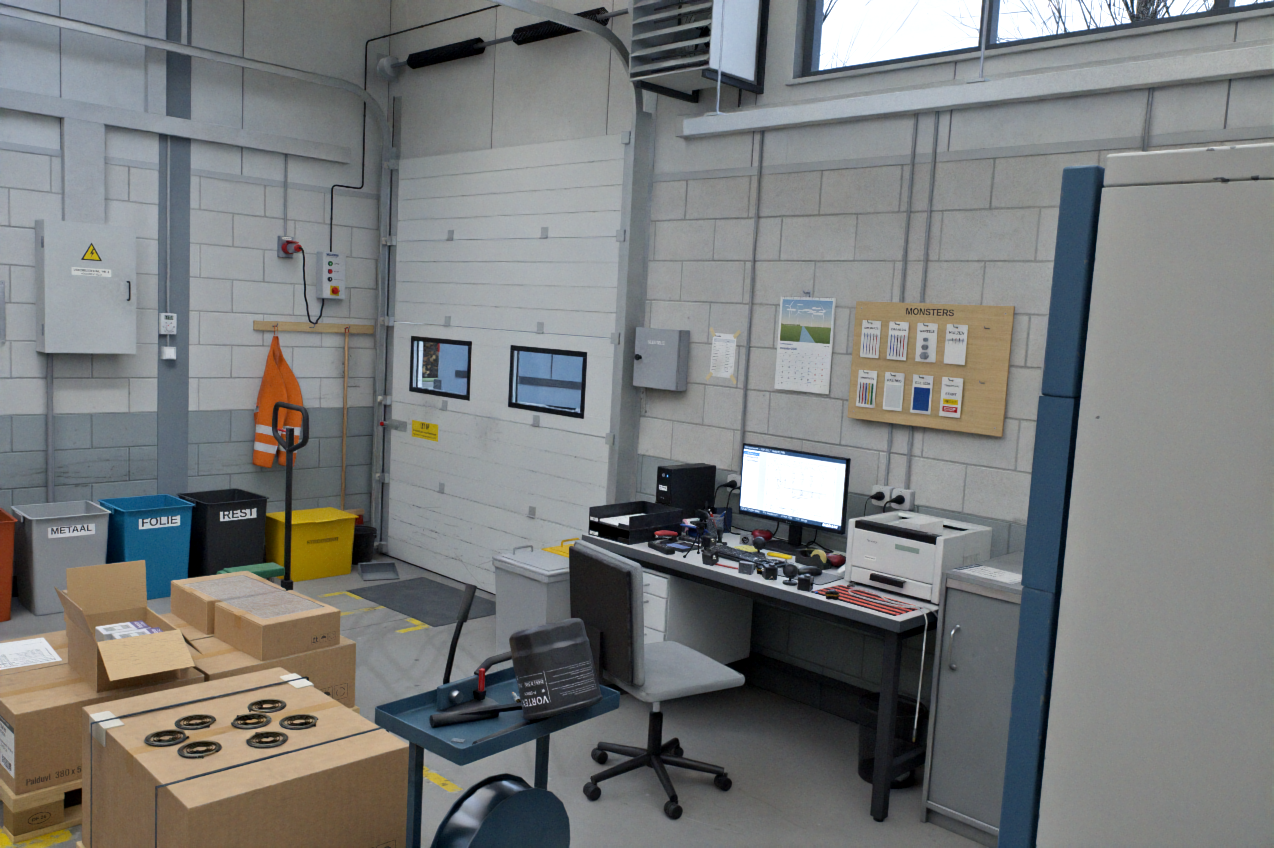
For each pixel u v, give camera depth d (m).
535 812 2.481
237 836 2.477
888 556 3.878
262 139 6.369
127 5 5.805
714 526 4.694
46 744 3.270
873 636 4.503
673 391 5.275
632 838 3.457
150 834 2.570
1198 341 0.483
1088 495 0.521
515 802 2.425
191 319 6.248
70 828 3.328
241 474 6.577
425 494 6.769
